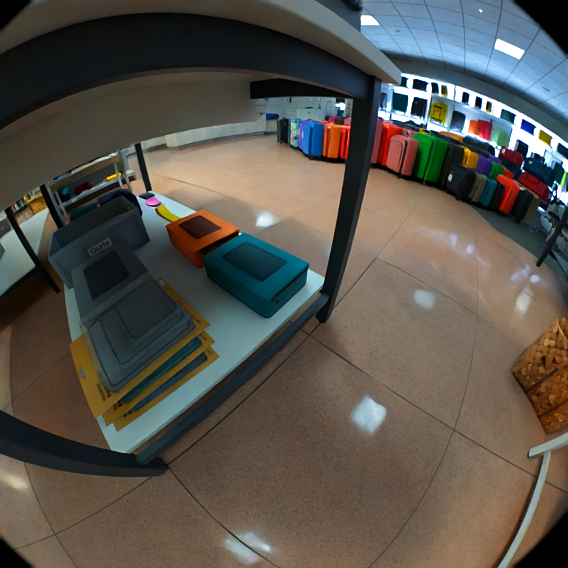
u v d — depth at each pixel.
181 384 0.410
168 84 0.279
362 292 0.848
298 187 1.737
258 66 0.127
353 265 0.974
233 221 1.285
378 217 1.358
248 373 0.456
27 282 0.914
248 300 0.543
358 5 0.113
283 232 1.181
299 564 0.208
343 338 0.696
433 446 0.400
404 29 1.749
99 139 0.254
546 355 0.332
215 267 0.570
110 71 0.062
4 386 0.404
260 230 1.199
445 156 1.843
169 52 0.077
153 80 0.225
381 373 0.594
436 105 3.618
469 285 0.870
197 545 0.239
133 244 0.761
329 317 0.740
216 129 4.269
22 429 0.095
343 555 0.216
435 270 0.954
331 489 0.365
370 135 0.317
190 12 0.060
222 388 0.429
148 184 1.310
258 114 4.797
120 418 0.336
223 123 0.424
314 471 0.405
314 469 0.409
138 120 0.287
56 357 0.580
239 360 0.459
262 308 0.515
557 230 0.738
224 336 0.504
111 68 0.061
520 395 0.413
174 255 0.743
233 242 0.651
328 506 0.331
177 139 3.758
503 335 0.628
